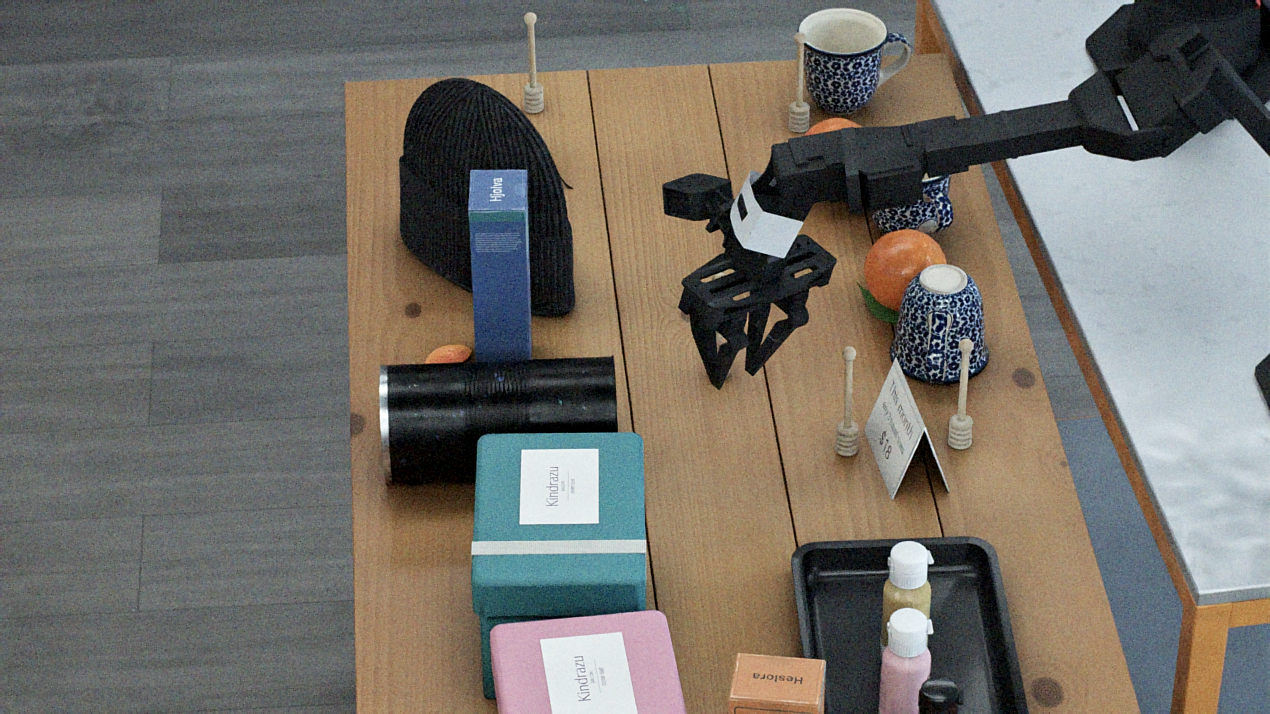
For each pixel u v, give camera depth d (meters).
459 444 2.831
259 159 4.714
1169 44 2.741
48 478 4.136
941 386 2.992
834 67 3.301
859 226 3.197
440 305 3.100
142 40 4.981
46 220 4.597
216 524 4.061
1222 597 2.750
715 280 2.768
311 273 4.487
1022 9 3.500
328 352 4.343
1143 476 2.879
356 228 3.203
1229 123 3.319
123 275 4.489
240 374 4.306
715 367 2.822
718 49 4.939
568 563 2.602
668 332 3.062
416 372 2.850
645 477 2.891
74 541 4.037
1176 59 2.722
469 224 2.894
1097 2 3.511
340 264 4.503
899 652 2.564
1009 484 2.878
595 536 2.628
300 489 4.115
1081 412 4.222
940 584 2.766
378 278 3.136
